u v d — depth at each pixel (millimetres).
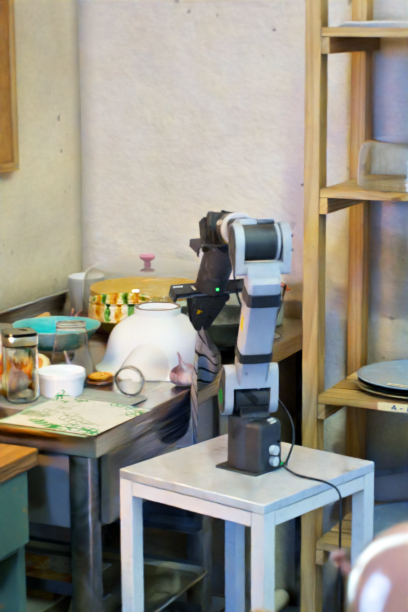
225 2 3522
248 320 2486
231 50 3539
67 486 2647
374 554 814
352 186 3184
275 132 3534
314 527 3297
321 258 3193
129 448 2696
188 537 3079
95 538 2649
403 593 791
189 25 3570
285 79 3500
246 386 2577
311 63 3100
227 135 3584
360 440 3521
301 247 3563
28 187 3543
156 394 2870
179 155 3644
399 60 3384
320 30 3081
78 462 2612
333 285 3550
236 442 2603
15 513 2554
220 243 2694
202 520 3059
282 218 3567
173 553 3861
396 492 3581
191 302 2819
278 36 3486
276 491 2499
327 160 3497
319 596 3356
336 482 2578
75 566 2655
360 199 3116
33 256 3591
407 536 809
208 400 2989
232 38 3532
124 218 3733
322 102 3123
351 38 3194
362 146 3182
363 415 3525
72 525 2642
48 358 3131
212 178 3621
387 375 3292
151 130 3661
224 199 3617
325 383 3604
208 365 2870
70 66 3665
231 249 2468
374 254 3495
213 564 3820
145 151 3678
